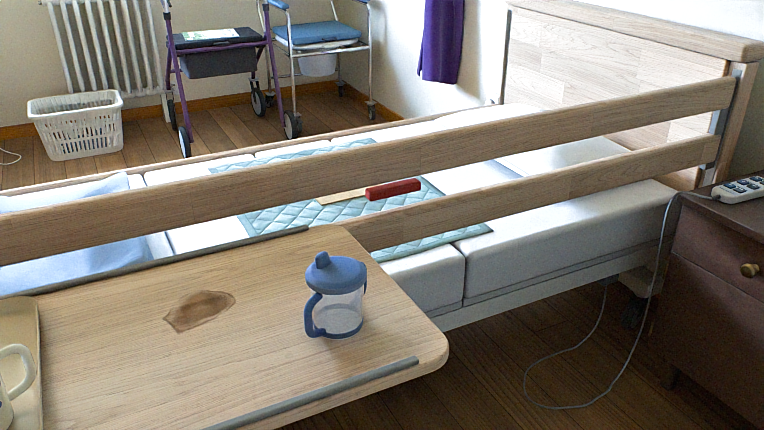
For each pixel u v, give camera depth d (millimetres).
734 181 1625
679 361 1693
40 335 840
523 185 1448
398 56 3597
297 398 725
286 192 1174
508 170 1988
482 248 1572
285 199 1180
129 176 1963
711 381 1612
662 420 1727
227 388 751
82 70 3669
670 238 1916
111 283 948
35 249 1011
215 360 794
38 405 719
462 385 1850
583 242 1719
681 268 1619
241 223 1686
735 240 1462
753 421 1525
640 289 2005
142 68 3812
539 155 1837
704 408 1765
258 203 1158
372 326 853
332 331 844
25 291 916
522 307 2185
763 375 1473
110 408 723
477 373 1895
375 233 1311
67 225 1018
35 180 3133
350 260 830
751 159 1812
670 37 1780
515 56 2422
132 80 3816
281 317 872
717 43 1656
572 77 2172
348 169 1214
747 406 1531
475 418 1737
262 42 3414
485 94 2916
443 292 1555
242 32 3487
